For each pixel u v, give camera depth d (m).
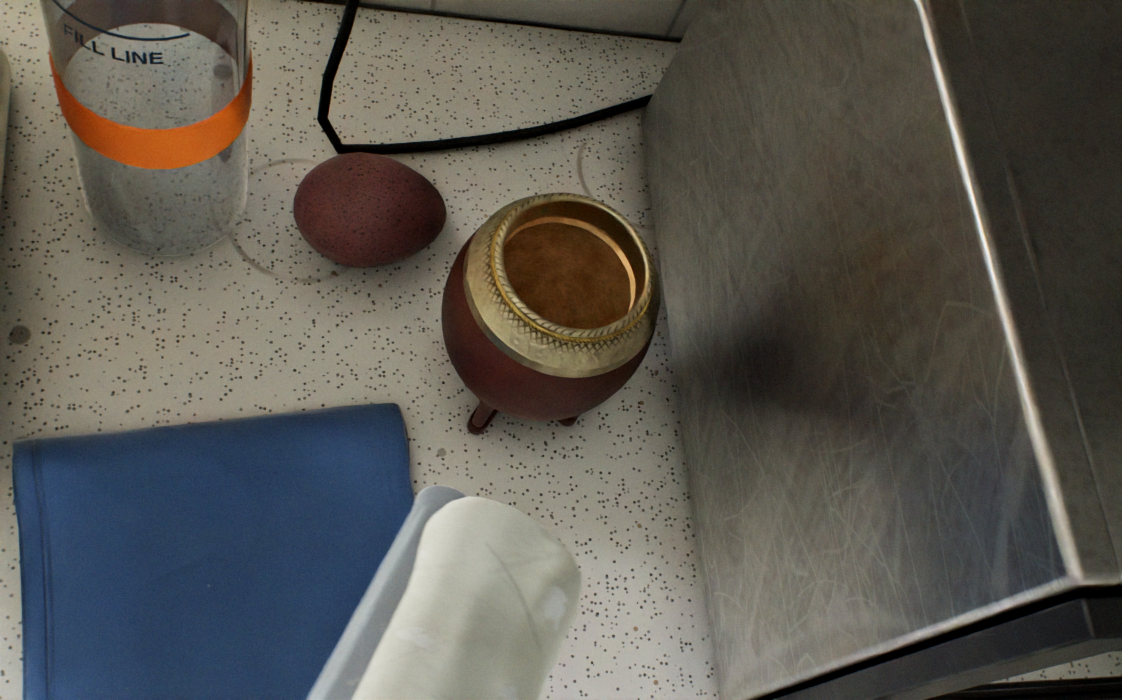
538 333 0.476
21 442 0.506
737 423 0.524
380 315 0.593
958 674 0.365
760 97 0.508
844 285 0.432
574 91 0.686
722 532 0.537
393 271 0.605
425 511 0.077
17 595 0.494
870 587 0.409
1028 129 0.375
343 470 0.541
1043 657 0.336
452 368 0.591
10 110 0.586
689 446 0.580
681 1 0.692
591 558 0.568
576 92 0.686
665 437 0.606
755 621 0.500
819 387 0.449
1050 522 0.319
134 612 0.497
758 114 0.510
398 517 0.545
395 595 0.069
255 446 0.531
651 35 0.719
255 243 0.591
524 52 0.688
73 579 0.494
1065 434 0.327
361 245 0.560
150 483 0.515
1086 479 0.323
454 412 0.581
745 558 0.512
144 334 0.556
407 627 0.066
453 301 0.502
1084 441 0.329
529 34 0.695
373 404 0.564
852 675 0.427
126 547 0.507
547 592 0.073
